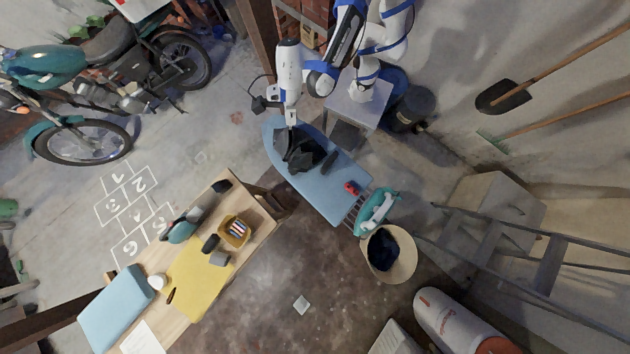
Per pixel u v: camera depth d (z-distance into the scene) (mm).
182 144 1773
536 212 1191
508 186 1249
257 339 1290
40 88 992
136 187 1642
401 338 1087
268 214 788
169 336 649
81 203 1597
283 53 417
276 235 1515
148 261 729
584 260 945
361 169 808
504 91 1029
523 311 1018
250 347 1274
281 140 800
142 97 1478
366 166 1694
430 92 1408
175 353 1260
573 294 895
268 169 1690
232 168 1695
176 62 1543
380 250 1343
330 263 1448
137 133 1816
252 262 1451
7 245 1483
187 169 1694
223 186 768
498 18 850
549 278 757
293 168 706
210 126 1832
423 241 1490
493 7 835
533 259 1038
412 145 1756
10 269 1425
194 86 1859
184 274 714
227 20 2216
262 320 1327
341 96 970
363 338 1289
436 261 1442
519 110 1066
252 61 2091
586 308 827
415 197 1603
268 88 535
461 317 968
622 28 586
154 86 1527
